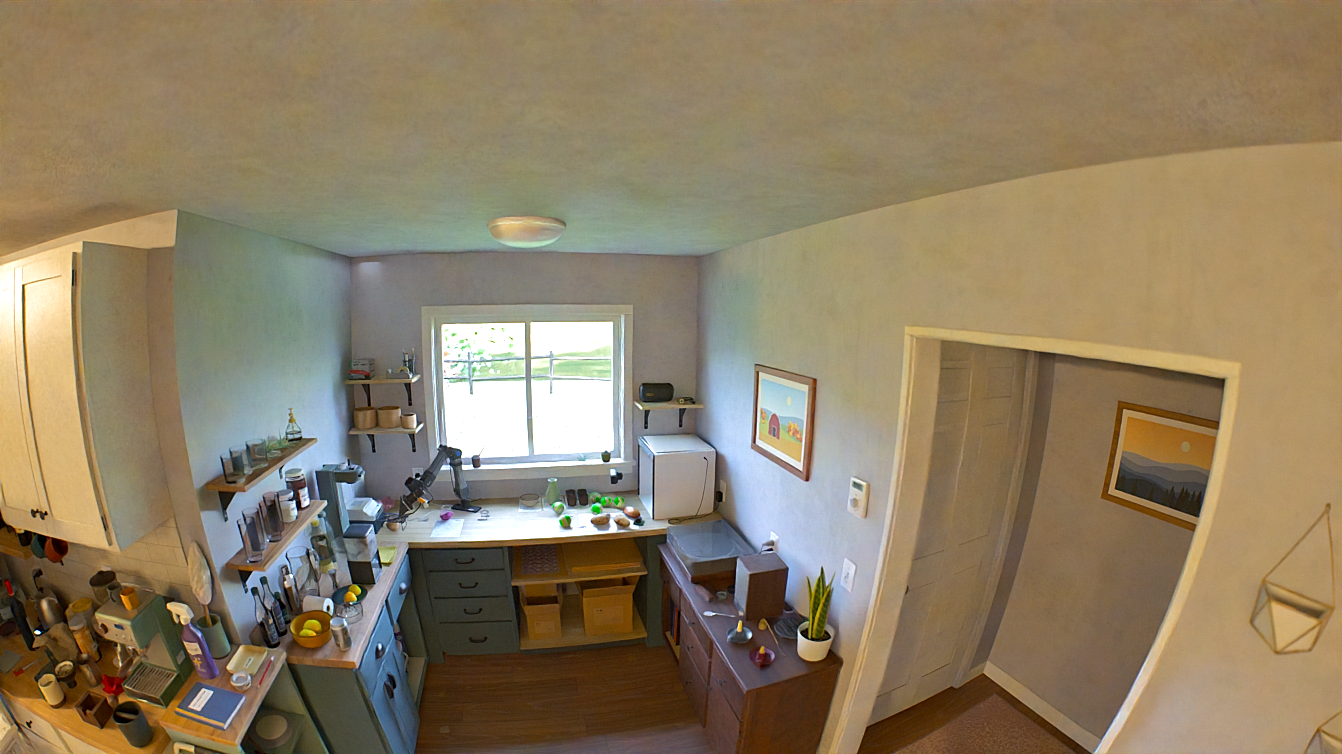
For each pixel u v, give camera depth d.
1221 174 0.408
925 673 2.042
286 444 1.571
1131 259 0.641
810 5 0.429
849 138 0.849
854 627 1.548
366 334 2.623
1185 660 0.441
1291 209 0.279
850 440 1.634
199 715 0.714
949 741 1.742
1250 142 0.321
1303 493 0.275
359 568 1.748
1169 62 0.287
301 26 0.371
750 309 2.407
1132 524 1.464
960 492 1.857
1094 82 0.412
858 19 0.442
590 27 0.498
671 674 2.525
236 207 1.059
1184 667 0.438
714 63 0.596
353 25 0.404
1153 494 1.367
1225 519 0.431
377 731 1.339
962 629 2.058
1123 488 1.531
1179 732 0.389
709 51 0.561
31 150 0.266
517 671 2.462
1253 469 0.386
